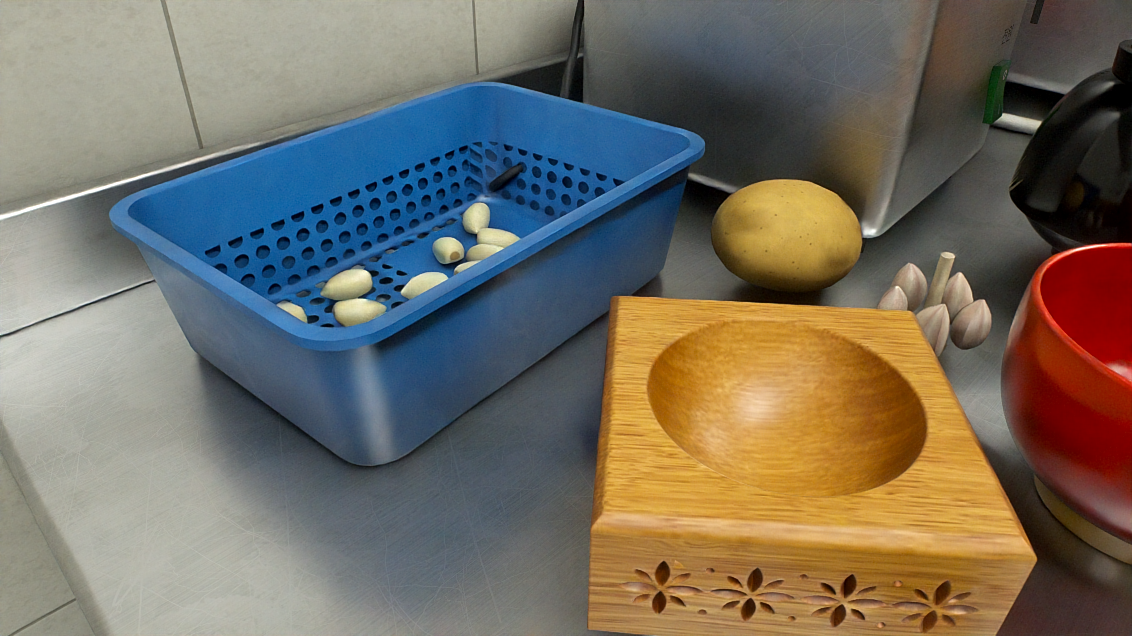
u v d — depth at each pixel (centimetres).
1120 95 36.7
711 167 46.6
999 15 43.0
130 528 27.1
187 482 29.0
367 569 25.7
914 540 20.1
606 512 20.9
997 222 47.6
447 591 25.0
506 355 32.3
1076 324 30.0
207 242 35.8
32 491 28.6
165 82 39.4
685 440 26.8
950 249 44.6
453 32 51.0
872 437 26.3
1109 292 29.4
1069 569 25.6
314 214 39.9
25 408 32.5
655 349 27.1
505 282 29.7
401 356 26.6
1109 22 59.9
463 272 27.4
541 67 55.5
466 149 47.4
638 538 20.8
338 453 29.2
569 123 43.5
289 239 39.4
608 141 42.2
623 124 41.2
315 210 40.2
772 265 36.3
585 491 28.7
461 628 23.8
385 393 26.9
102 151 38.6
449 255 41.3
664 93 46.6
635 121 40.7
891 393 26.3
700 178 47.6
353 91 47.5
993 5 41.3
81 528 27.0
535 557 26.1
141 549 26.3
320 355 25.1
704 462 26.6
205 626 23.8
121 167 39.5
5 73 34.2
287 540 26.7
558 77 57.1
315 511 27.8
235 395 33.3
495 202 48.8
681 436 26.8
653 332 28.0
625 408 24.5
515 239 43.0
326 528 27.2
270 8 41.8
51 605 46.5
